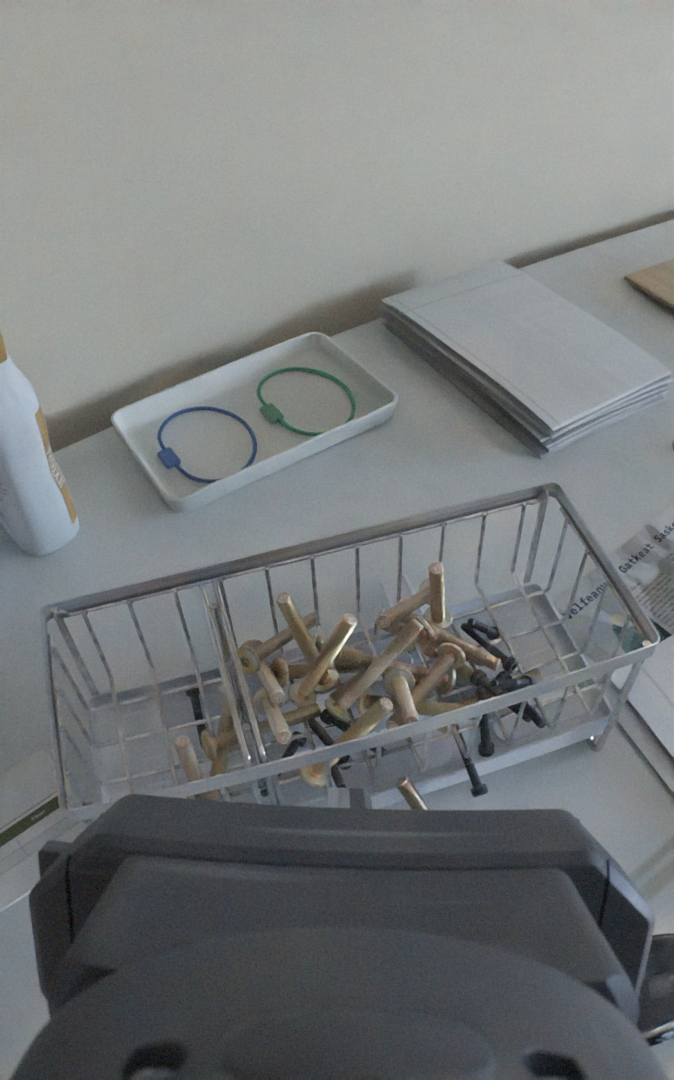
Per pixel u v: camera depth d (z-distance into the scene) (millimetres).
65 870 135
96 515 589
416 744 405
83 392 662
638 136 835
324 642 420
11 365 475
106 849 134
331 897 122
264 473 600
